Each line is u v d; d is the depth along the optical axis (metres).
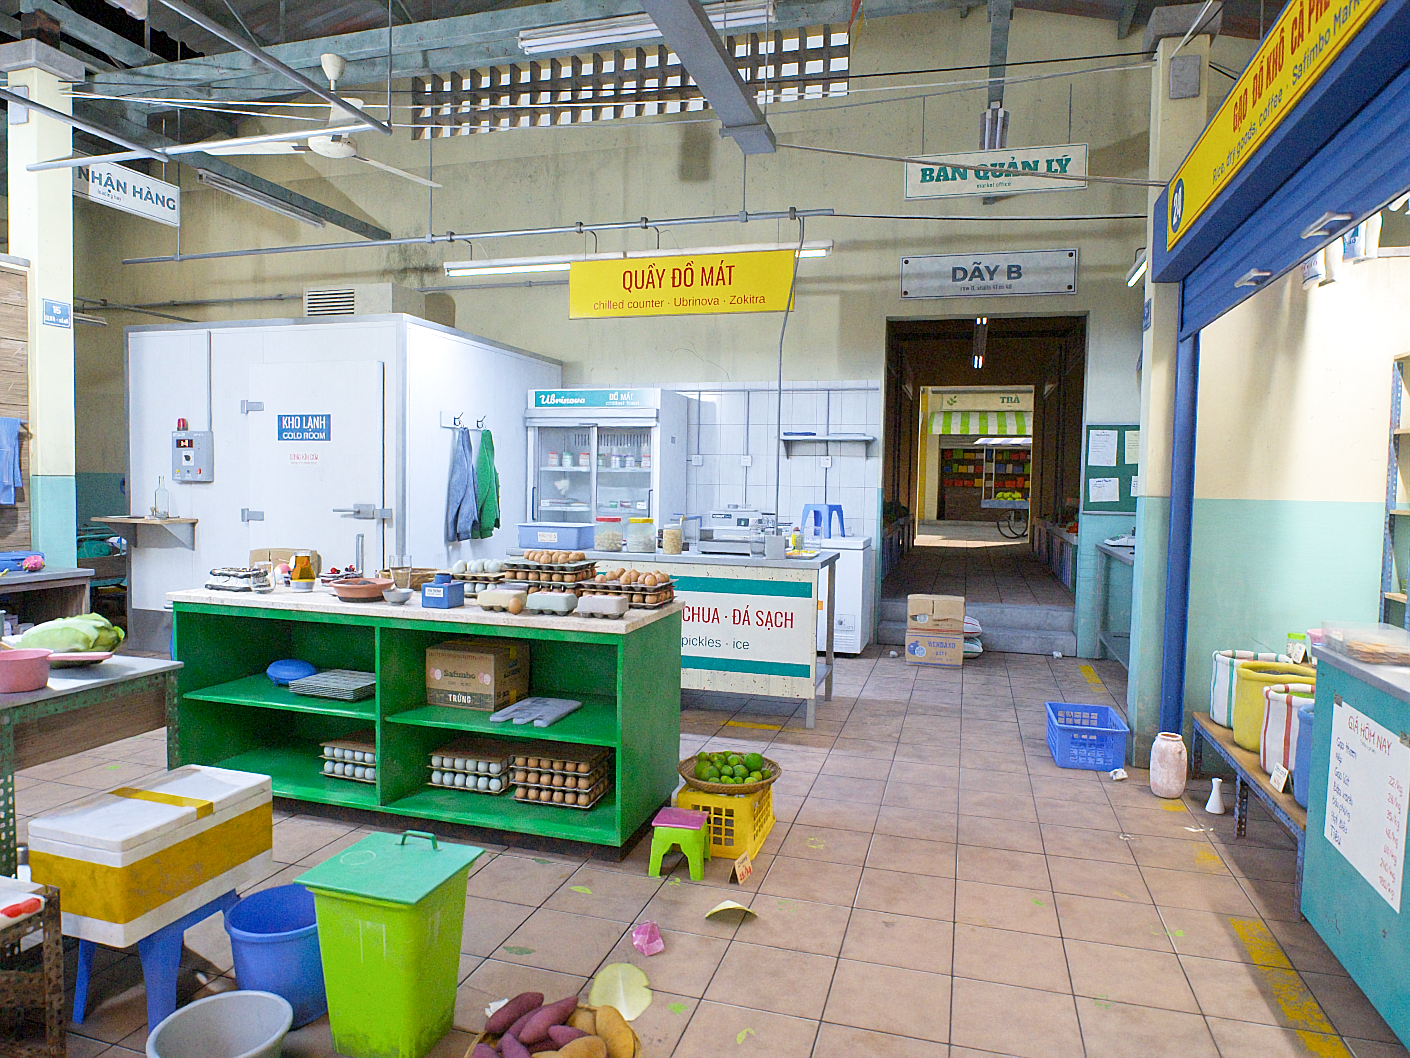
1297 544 3.887
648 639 3.115
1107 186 6.487
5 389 4.306
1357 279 3.777
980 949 2.456
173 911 1.986
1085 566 6.647
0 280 4.262
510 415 6.921
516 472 7.043
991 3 4.141
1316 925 2.491
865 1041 2.040
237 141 3.970
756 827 3.125
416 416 5.743
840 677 5.874
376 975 1.896
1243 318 3.907
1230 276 3.167
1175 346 3.945
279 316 8.586
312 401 5.683
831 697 5.233
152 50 7.293
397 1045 1.902
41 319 4.429
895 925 2.586
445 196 8.020
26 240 4.405
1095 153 6.499
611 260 5.139
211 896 2.089
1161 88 3.912
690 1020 2.114
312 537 5.728
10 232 4.434
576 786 3.208
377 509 5.524
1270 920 2.633
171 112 8.197
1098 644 6.583
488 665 3.269
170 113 8.208
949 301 6.837
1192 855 3.103
